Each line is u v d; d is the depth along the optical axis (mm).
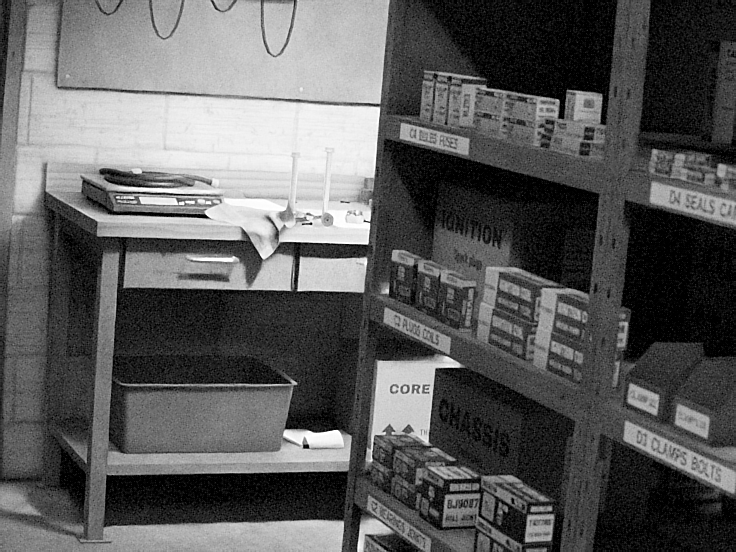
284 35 5194
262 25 5105
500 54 3602
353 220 4816
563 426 3273
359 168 5385
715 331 3256
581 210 3277
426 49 3537
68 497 5023
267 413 4919
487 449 3369
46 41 4944
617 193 2680
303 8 5202
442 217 3509
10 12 4881
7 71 4907
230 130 5204
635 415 2644
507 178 3657
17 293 5039
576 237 3282
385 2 5299
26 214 5010
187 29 5076
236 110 5201
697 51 3784
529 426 3245
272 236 4637
